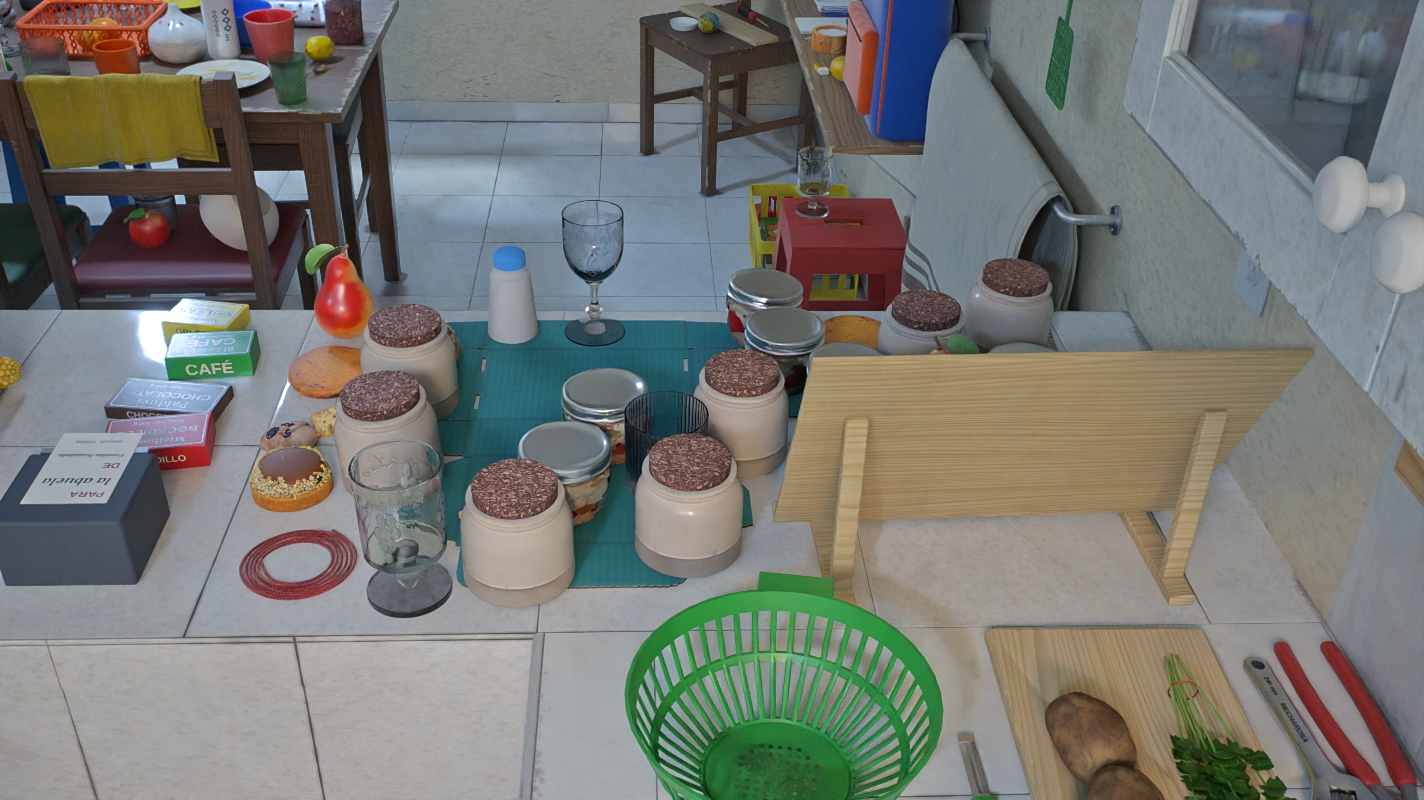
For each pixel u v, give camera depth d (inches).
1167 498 53.46
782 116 188.80
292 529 52.41
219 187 101.59
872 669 43.45
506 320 63.99
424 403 53.26
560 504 48.05
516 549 47.34
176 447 54.93
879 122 102.21
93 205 160.31
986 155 81.74
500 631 47.92
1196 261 61.06
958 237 87.67
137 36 115.39
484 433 58.15
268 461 53.94
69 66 114.55
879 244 117.34
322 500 53.93
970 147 84.85
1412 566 44.16
